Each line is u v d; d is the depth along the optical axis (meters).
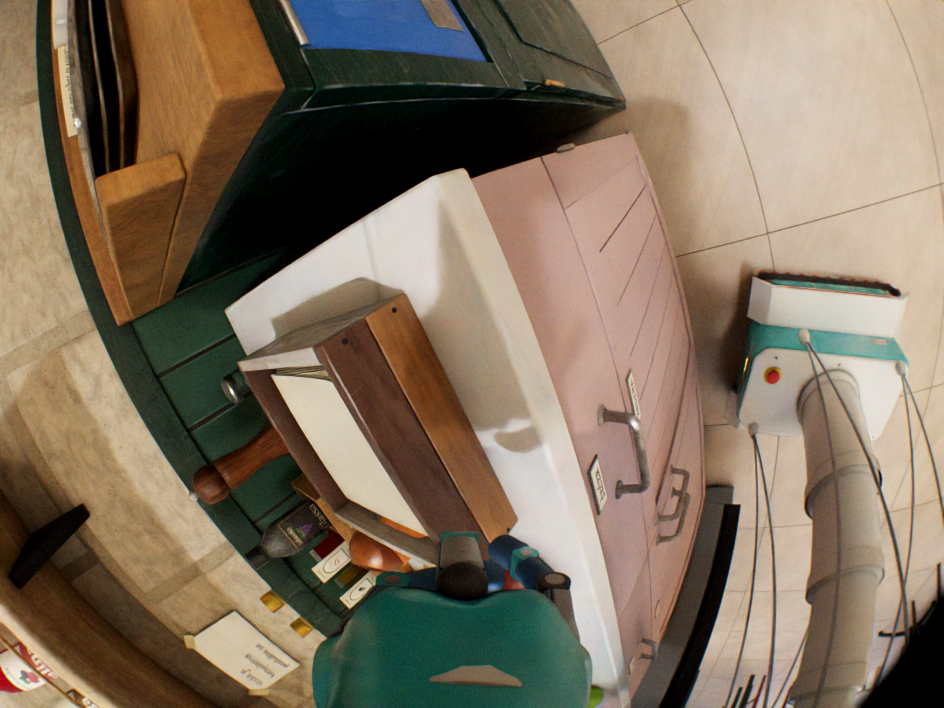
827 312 0.476
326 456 0.338
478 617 0.068
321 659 0.069
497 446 0.237
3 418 0.294
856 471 0.238
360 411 0.196
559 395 0.263
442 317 0.223
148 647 0.313
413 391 0.222
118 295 0.439
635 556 0.356
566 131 0.808
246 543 0.488
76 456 0.362
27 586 0.179
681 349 0.667
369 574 0.489
